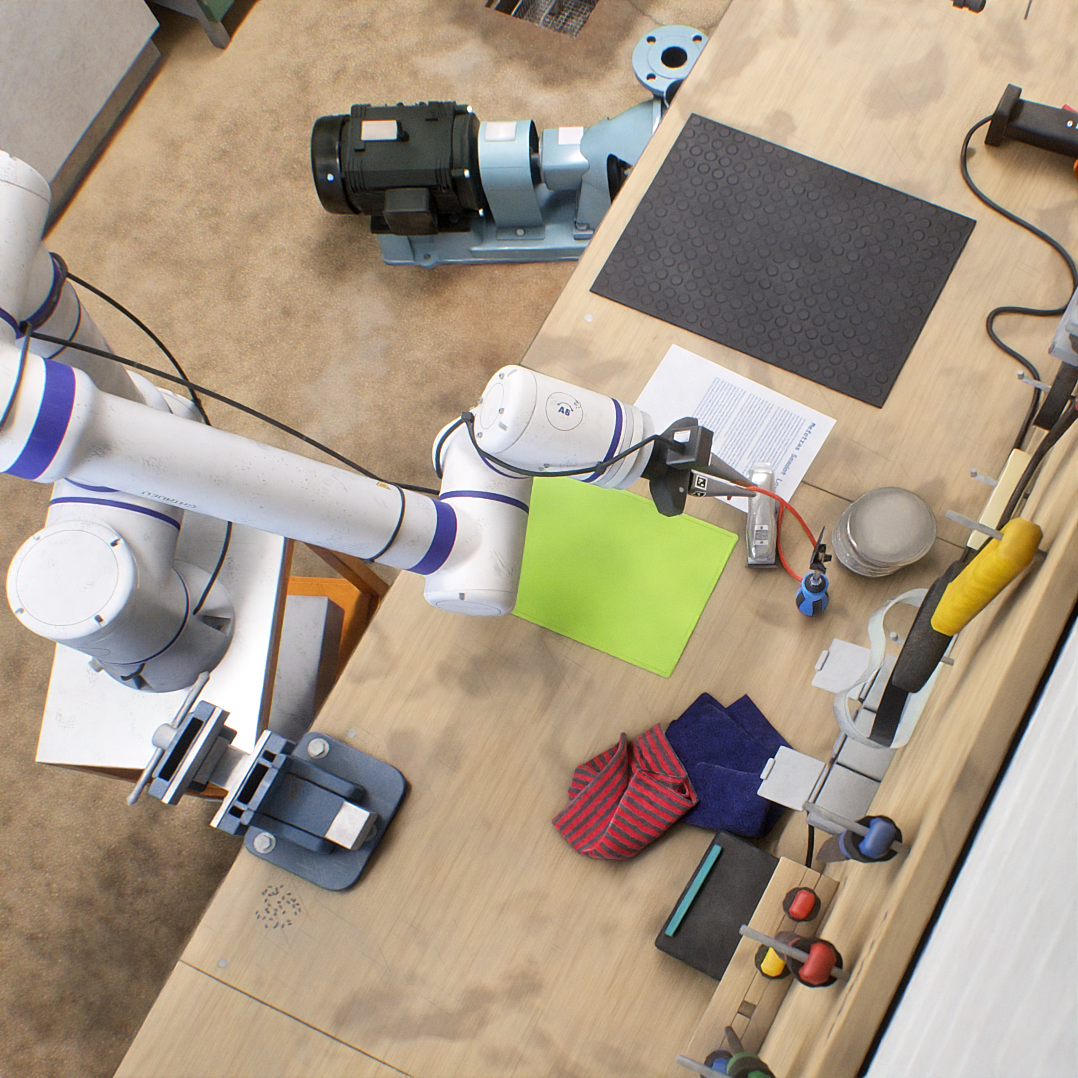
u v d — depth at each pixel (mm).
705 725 1621
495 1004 1576
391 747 1653
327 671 2323
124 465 1204
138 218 2854
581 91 2887
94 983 2477
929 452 1718
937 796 707
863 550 1618
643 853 1611
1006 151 1816
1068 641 677
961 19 1868
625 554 1698
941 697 1063
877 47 1862
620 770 1603
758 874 1551
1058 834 466
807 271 1780
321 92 2911
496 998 1577
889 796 1105
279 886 1617
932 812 692
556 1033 1565
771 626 1671
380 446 2709
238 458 1271
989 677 742
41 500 2709
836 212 1799
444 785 1639
